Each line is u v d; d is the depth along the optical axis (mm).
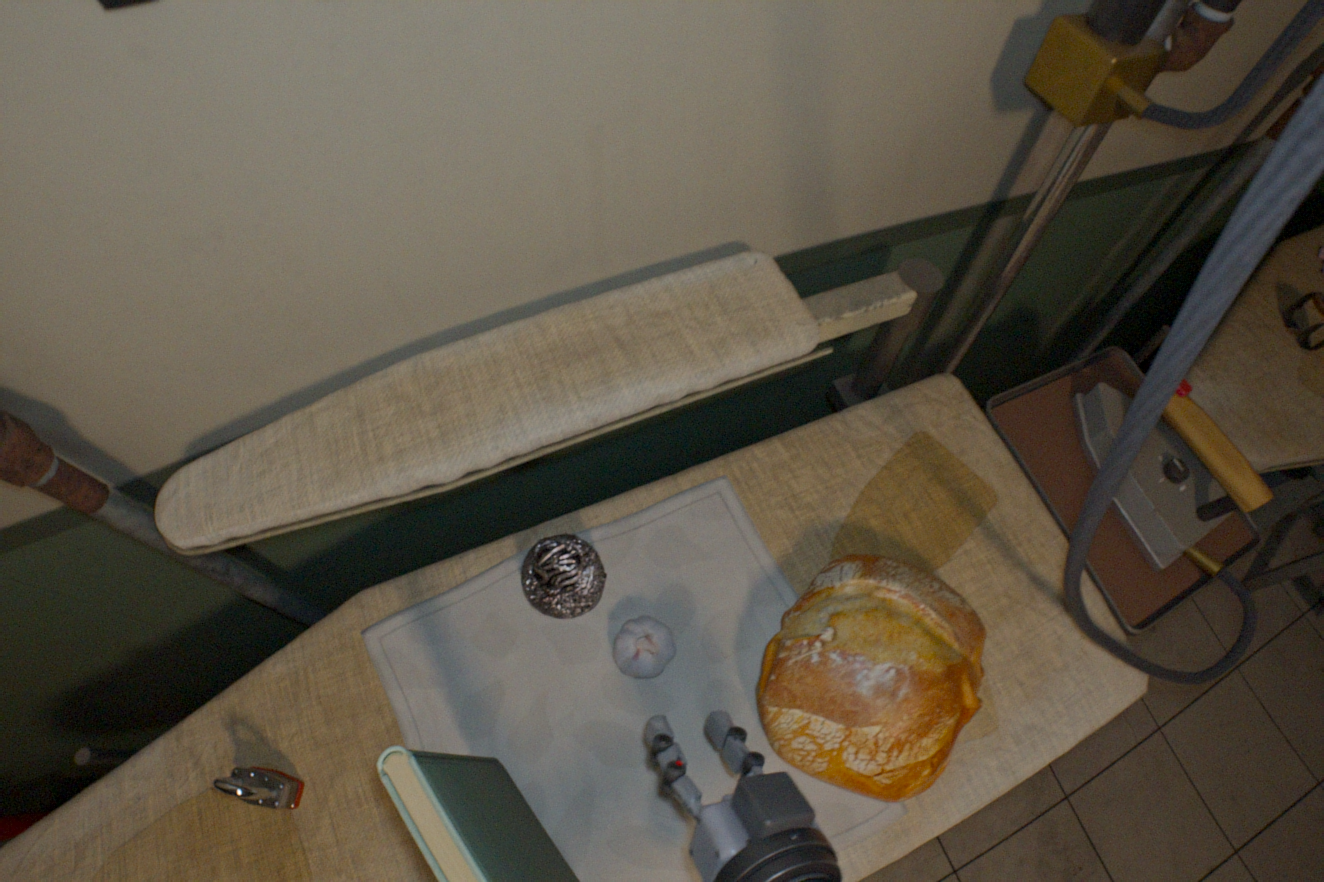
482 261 467
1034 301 970
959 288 824
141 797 447
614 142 424
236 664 896
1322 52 664
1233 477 511
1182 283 1243
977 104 523
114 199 297
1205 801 1260
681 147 451
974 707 441
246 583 593
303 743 480
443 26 306
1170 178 792
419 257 437
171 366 407
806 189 543
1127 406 629
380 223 398
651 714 507
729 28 377
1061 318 1092
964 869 1206
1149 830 1233
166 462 482
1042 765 493
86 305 337
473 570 559
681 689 517
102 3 226
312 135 324
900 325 596
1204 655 1427
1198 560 555
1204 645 1439
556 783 478
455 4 298
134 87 260
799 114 464
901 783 430
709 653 532
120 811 441
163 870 422
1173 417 552
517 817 410
